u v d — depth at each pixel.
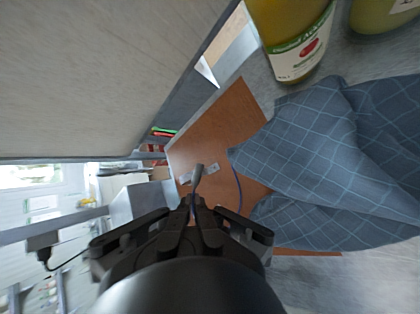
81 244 1.755
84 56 0.222
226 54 0.986
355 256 0.155
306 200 0.169
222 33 1.266
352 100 0.137
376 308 0.144
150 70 0.290
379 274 0.142
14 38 0.170
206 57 1.420
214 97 0.289
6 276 1.247
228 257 0.066
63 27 0.181
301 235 0.186
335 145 0.132
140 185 0.412
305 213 0.183
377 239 0.137
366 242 0.142
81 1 0.166
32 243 0.395
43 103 0.265
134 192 0.389
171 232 0.072
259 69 0.221
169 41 0.252
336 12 0.154
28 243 0.389
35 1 0.151
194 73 0.541
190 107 0.734
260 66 0.220
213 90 0.676
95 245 0.067
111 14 0.189
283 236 0.200
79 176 2.064
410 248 0.127
